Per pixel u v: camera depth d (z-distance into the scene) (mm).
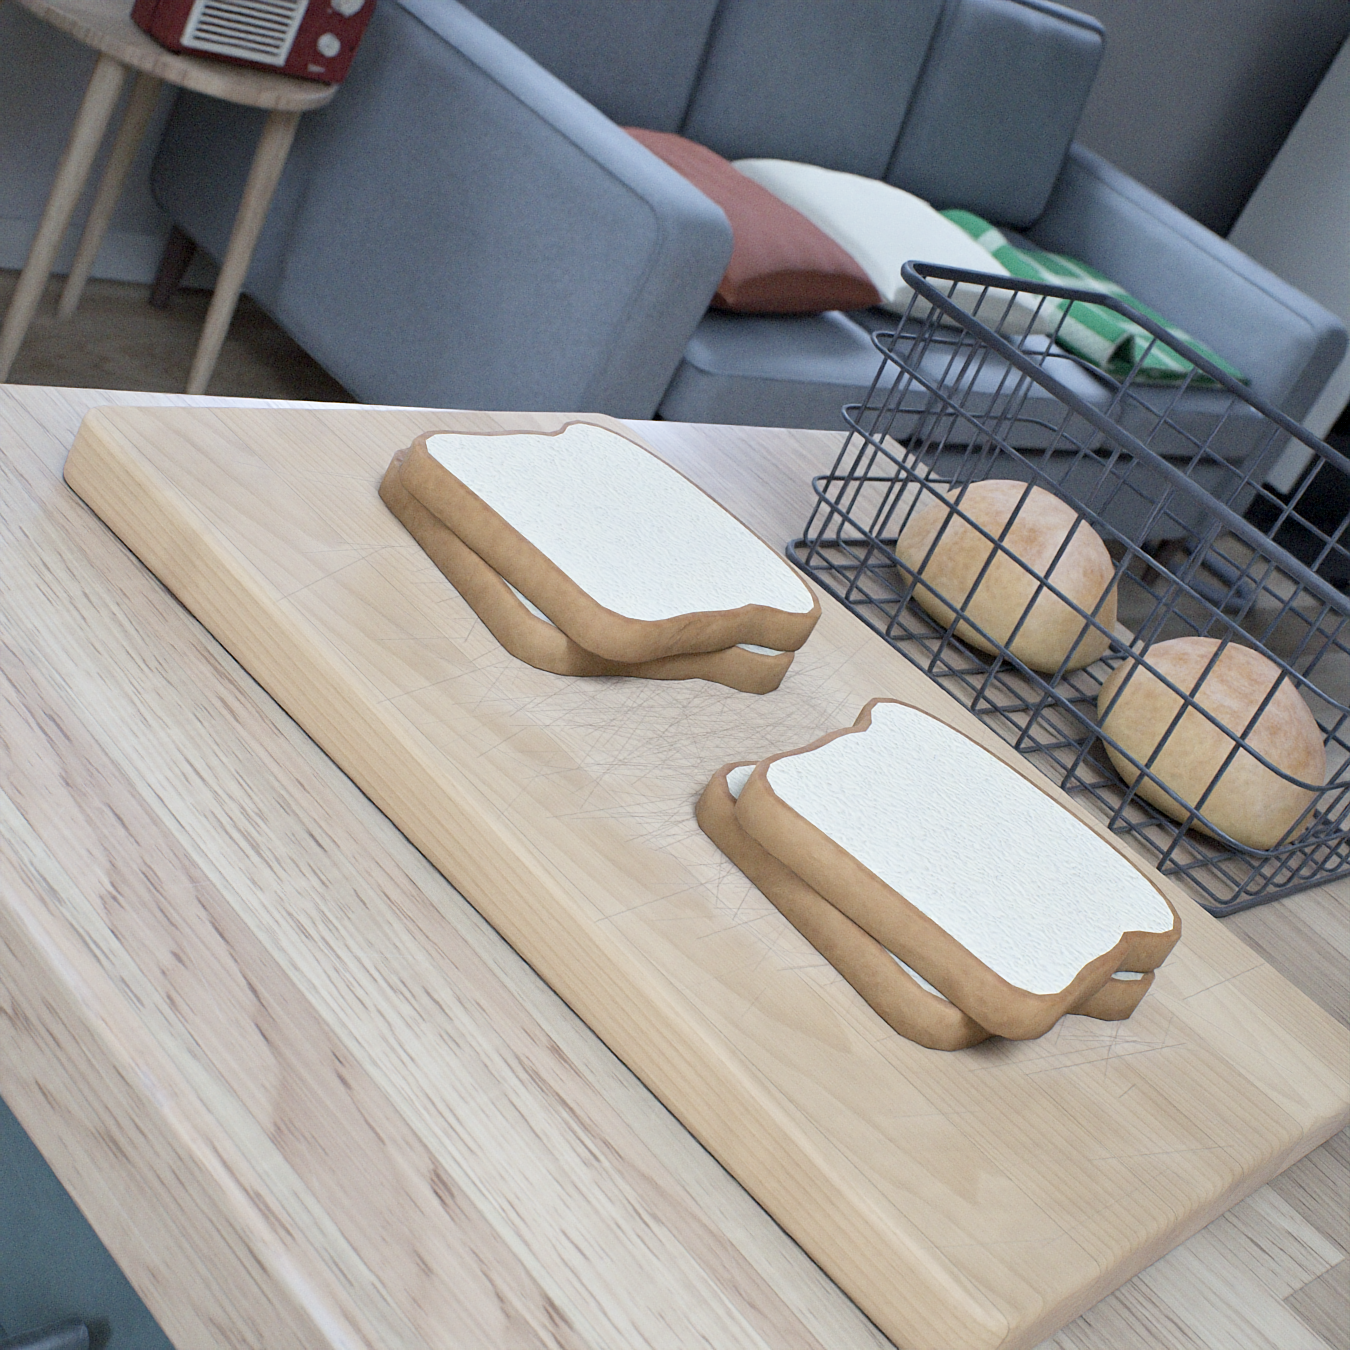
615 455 706
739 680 663
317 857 530
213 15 2393
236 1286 423
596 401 2543
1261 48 4915
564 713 601
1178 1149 558
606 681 629
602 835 556
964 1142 515
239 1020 466
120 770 522
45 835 488
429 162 2662
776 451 937
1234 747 718
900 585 871
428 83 2657
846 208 3178
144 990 460
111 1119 446
